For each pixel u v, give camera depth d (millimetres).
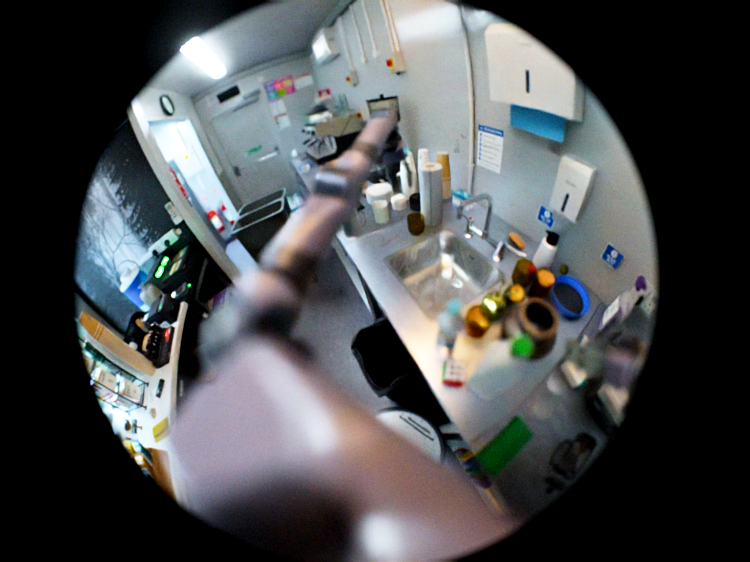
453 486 71
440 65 670
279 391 115
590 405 308
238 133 2308
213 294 1612
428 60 701
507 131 626
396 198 1075
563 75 215
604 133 258
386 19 630
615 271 413
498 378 337
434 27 502
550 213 633
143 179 790
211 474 76
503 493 268
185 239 1213
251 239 1580
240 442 94
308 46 1620
